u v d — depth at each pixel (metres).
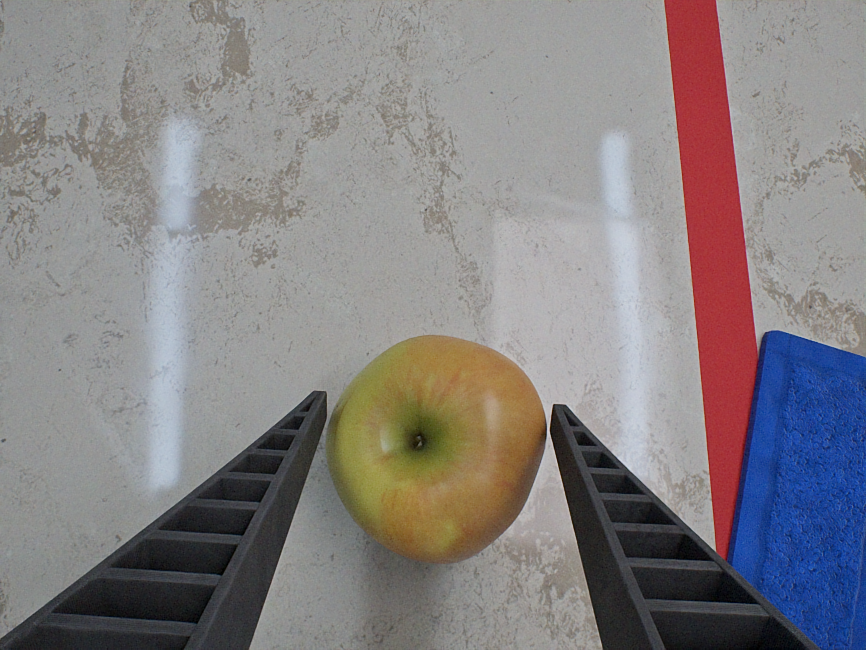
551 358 0.244
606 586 0.122
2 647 0.089
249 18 0.264
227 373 0.233
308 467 0.167
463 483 0.166
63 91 0.251
